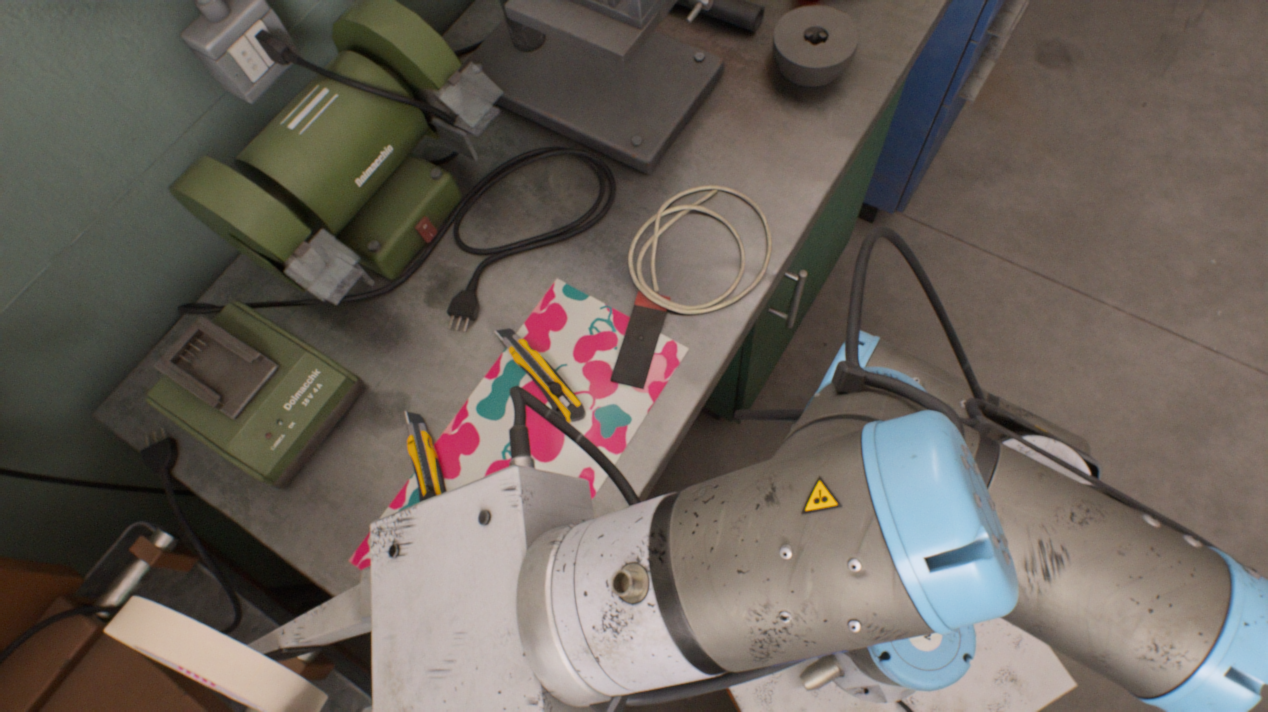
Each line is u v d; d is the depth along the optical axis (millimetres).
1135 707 1400
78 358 811
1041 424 457
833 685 770
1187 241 1787
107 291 803
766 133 938
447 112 848
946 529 182
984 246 1819
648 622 222
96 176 735
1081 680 1424
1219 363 1659
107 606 756
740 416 383
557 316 851
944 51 1311
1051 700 750
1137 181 1864
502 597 262
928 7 1005
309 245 717
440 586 280
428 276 887
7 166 663
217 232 794
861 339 487
